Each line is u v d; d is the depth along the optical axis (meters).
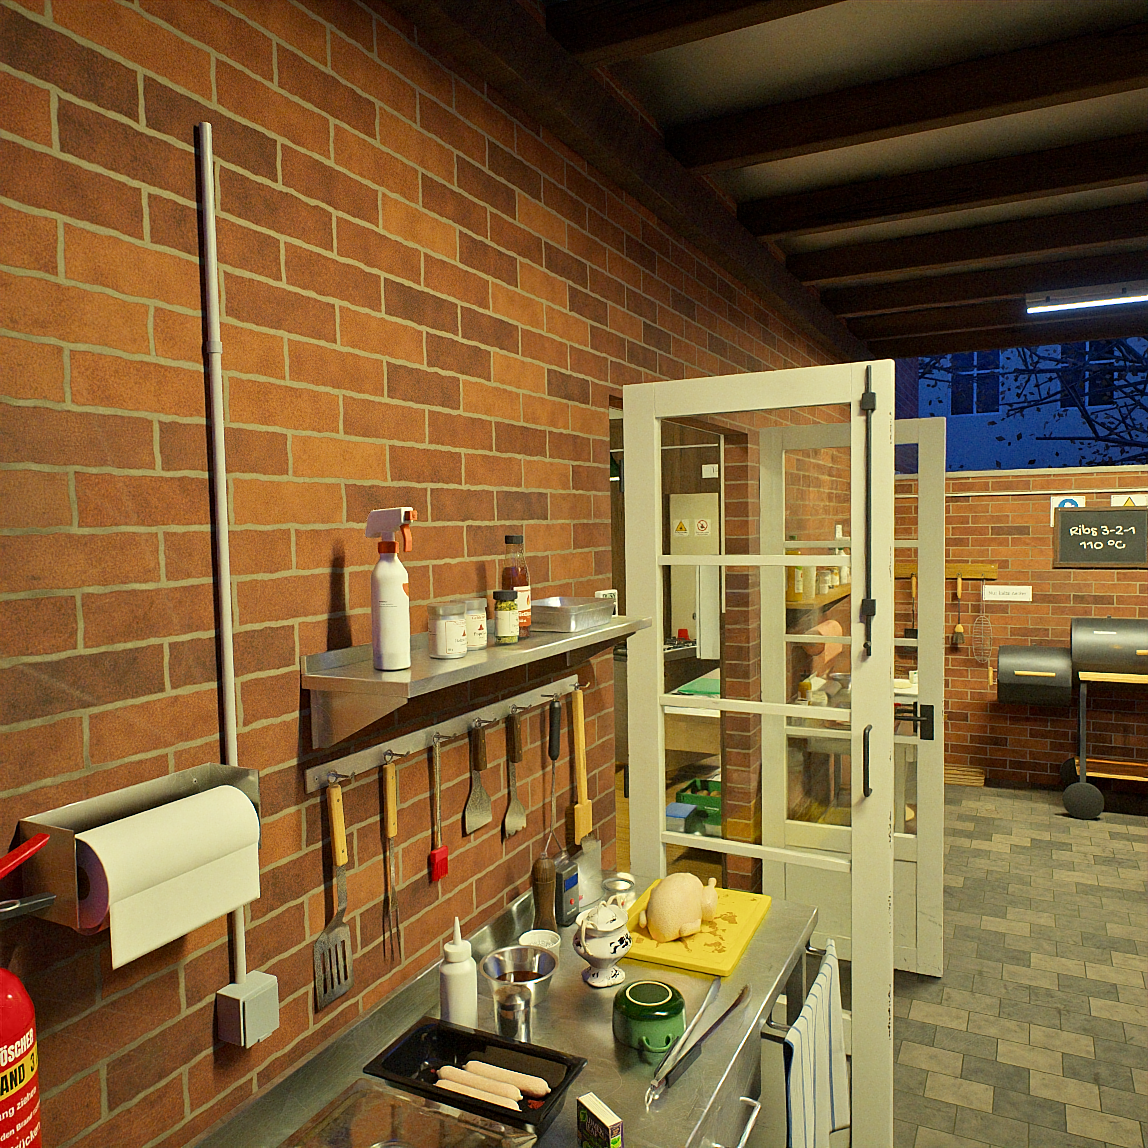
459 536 1.903
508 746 2.090
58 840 1.047
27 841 1.009
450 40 1.797
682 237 3.084
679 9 2.057
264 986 1.363
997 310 5.384
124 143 1.196
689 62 2.496
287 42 1.454
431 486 1.813
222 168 1.340
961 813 5.594
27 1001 0.963
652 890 2.116
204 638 1.319
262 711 1.420
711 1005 1.758
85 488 1.151
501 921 1.996
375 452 1.658
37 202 1.093
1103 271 4.448
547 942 1.972
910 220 3.868
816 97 2.702
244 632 1.386
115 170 1.185
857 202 3.426
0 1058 0.915
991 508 6.226
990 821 5.439
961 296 4.739
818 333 4.728
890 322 5.656
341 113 1.568
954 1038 3.192
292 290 1.469
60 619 1.123
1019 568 6.170
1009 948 3.845
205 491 1.318
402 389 1.727
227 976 1.363
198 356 1.305
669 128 2.915
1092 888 4.443
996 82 2.487
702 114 2.818
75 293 1.137
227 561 1.331
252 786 1.288
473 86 1.934
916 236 4.084
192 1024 1.307
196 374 1.302
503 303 2.051
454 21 1.735
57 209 1.115
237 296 1.368
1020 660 5.700
